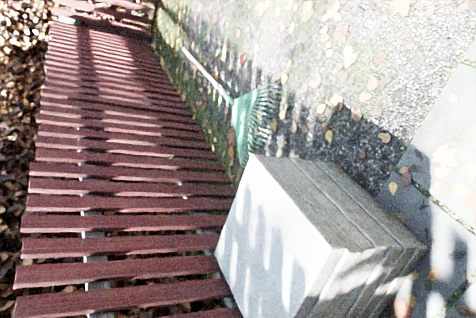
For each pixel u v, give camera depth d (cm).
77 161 161.5
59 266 109.8
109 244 124.2
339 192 111.6
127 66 294.9
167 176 172.8
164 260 126.1
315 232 86.9
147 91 265.4
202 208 159.8
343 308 100.0
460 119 93.4
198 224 149.2
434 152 99.0
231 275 121.6
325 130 137.9
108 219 134.6
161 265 123.7
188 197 167.1
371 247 88.7
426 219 99.3
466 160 91.2
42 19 401.4
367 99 121.2
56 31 313.5
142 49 354.2
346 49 131.8
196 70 264.9
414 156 104.3
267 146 172.7
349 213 100.2
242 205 118.9
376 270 94.8
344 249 84.2
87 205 137.4
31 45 397.1
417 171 102.9
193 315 110.7
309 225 89.0
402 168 107.2
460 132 93.1
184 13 301.2
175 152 196.0
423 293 98.2
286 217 97.4
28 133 265.4
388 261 94.1
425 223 99.5
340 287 92.4
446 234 94.0
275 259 100.3
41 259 182.1
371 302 102.6
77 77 241.4
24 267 105.4
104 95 230.6
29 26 387.6
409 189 104.7
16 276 102.1
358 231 93.7
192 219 150.7
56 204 132.3
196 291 119.1
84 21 352.1
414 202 103.0
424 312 97.6
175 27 320.7
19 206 203.5
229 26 221.5
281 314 95.9
